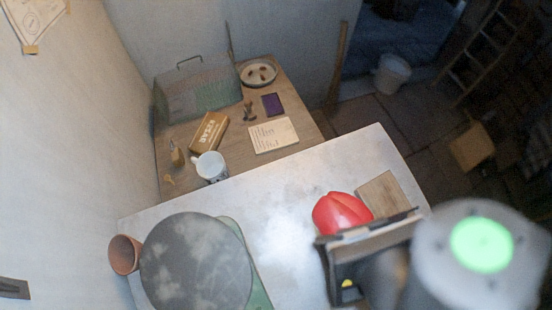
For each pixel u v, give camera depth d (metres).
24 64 0.095
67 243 0.158
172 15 0.530
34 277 0.069
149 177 0.546
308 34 0.871
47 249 0.113
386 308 0.099
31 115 0.127
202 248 0.182
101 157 0.323
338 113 1.508
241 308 0.158
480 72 1.526
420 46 2.186
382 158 0.390
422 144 1.432
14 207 0.074
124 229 0.295
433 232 0.064
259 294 0.249
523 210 1.161
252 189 0.350
